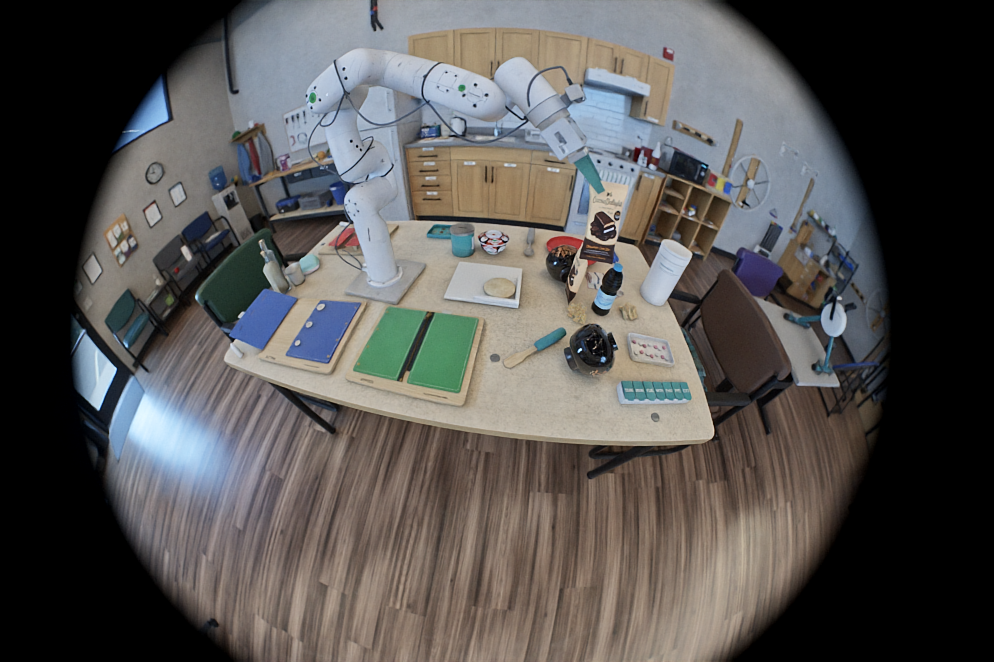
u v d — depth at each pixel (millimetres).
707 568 598
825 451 687
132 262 1018
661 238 2510
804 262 1664
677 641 352
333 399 531
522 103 326
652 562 718
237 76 1263
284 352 592
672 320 699
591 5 919
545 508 964
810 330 717
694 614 435
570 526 900
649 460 1066
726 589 456
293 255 1153
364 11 1080
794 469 754
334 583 672
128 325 1072
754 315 622
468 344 612
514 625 605
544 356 611
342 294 766
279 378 552
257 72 1356
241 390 1281
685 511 851
